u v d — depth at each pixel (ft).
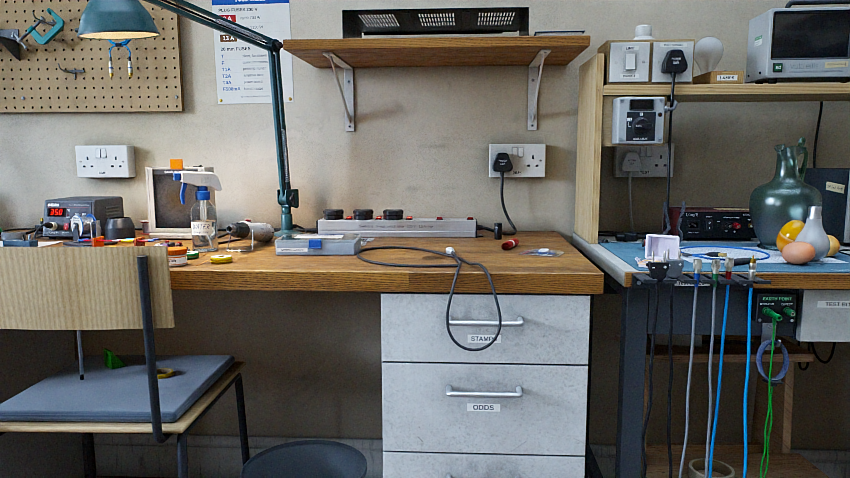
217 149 5.938
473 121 5.763
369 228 5.436
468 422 3.995
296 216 5.981
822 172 5.105
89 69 5.832
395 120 5.804
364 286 3.894
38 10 5.786
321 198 5.943
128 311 3.837
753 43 5.041
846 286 3.770
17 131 6.029
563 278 3.814
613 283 4.433
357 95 5.793
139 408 4.129
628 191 5.601
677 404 6.010
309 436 6.275
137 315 3.847
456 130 5.783
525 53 4.969
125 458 6.372
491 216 5.871
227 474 6.330
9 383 5.226
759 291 3.896
